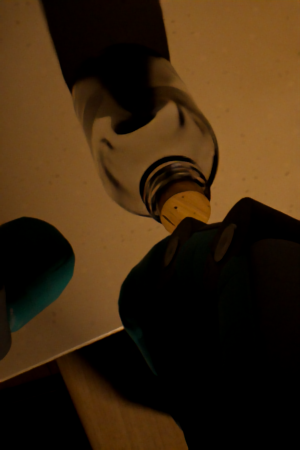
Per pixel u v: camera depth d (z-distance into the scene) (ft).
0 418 4.228
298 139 1.447
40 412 4.273
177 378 0.909
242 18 1.362
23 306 0.932
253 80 1.397
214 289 0.731
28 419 4.268
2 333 0.916
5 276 0.925
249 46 1.378
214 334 0.911
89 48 1.315
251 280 0.683
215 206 1.445
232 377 0.621
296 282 0.677
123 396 2.678
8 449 4.407
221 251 0.747
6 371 1.437
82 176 1.371
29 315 0.947
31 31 1.286
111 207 1.399
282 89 1.414
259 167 1.444
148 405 2.710
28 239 0.958
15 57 1.291
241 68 1.386
